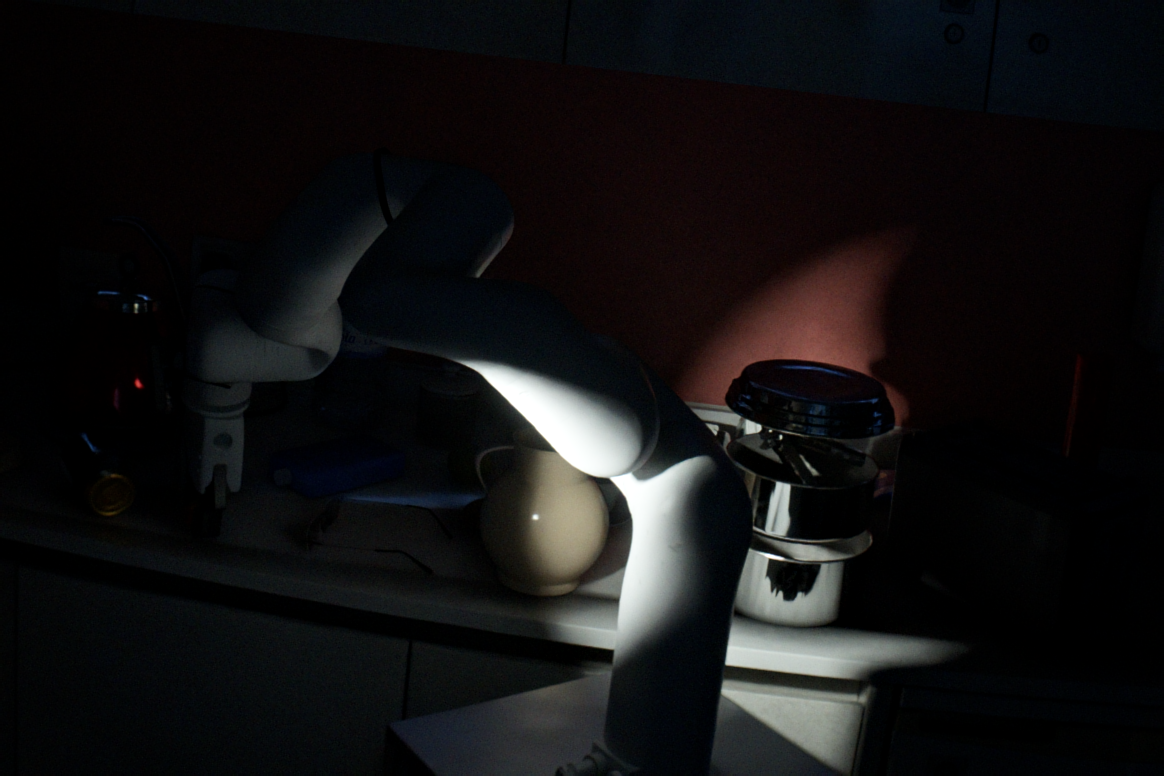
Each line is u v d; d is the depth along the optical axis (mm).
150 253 2099
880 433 1446
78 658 1502
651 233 2015
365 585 1455
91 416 1714
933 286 1975
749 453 1593
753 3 1660
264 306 1220
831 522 1448
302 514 1621
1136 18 1612
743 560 1107
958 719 1419
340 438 1798
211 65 2074
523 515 1456
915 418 1986
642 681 1103
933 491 1566
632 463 1089
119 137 2096
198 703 1488
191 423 1482
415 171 1195
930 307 1977
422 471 1806
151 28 2082
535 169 2029
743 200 1999
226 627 1480
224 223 2084
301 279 1162
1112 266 1946
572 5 1684
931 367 1980
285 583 1448
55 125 2106
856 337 1990
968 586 1521
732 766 1191
